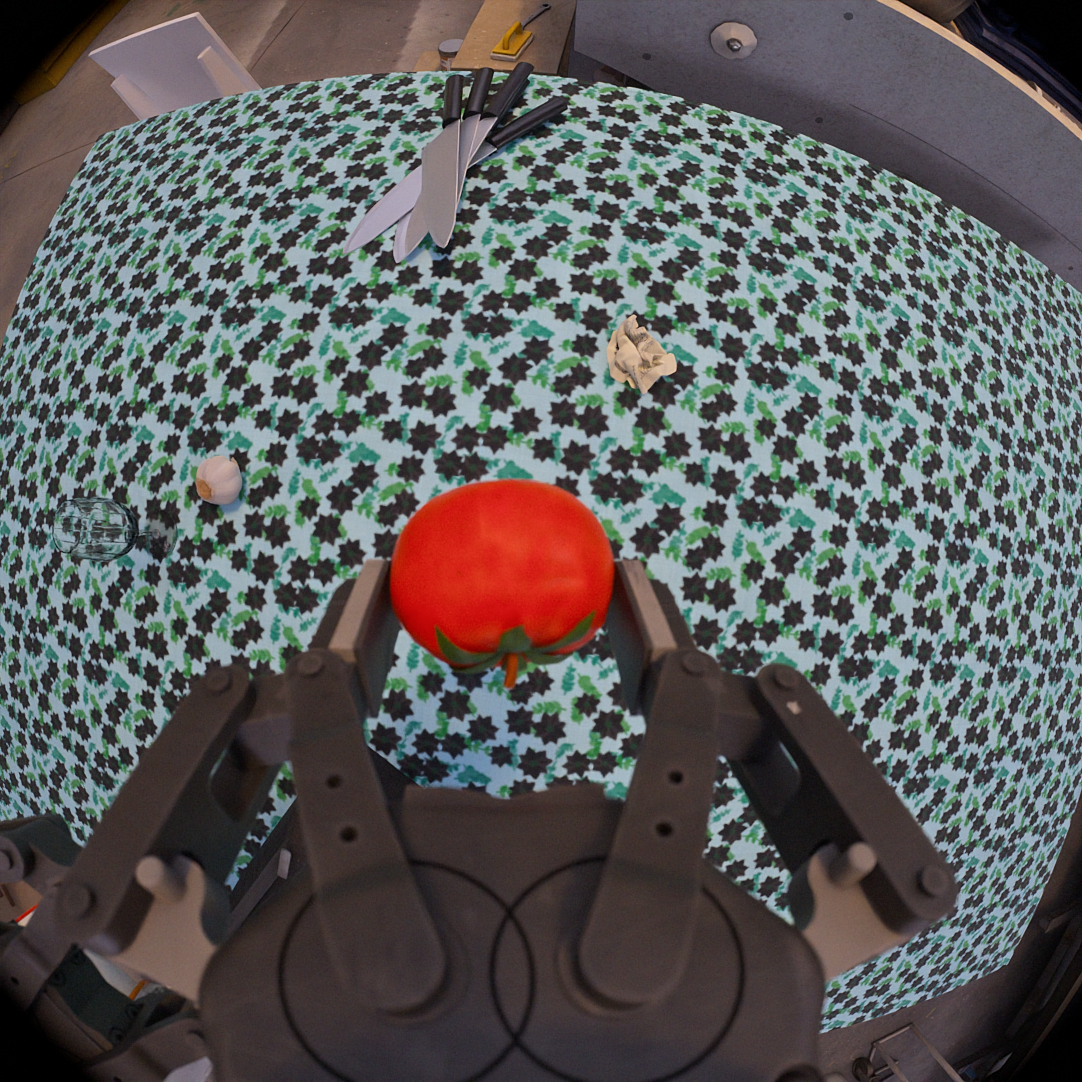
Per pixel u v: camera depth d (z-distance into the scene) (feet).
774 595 1.463
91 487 1.380
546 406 1.453
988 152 1.454
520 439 1.447
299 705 0.251
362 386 1.433
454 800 0.218
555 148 1.486
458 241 1.460
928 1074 4.181
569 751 1.424
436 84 1.481
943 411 1.516
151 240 1.414
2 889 2.917
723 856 1.432
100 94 4.137
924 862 0.170
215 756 0.220
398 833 0.196
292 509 1.413
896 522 1.490
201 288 1.419
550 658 0.400
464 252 1.459
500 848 0.195
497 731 1.418
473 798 0.220
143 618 1.377
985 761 1.485
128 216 1.412
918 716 1.475
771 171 1.521
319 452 1.422
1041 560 1.524
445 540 0.334
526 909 0.170
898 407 1.506
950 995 4.239
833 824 0.211
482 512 0.334
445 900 0.170
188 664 1.381
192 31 2.197
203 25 2.165
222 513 1.403
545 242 1.471
